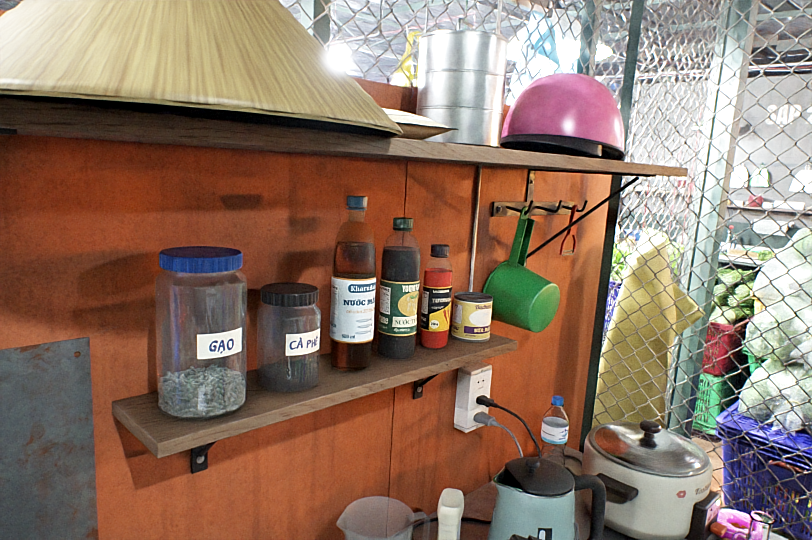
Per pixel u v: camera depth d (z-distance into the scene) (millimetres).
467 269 1228
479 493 1308
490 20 6778
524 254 1276
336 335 895
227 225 830
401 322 959
